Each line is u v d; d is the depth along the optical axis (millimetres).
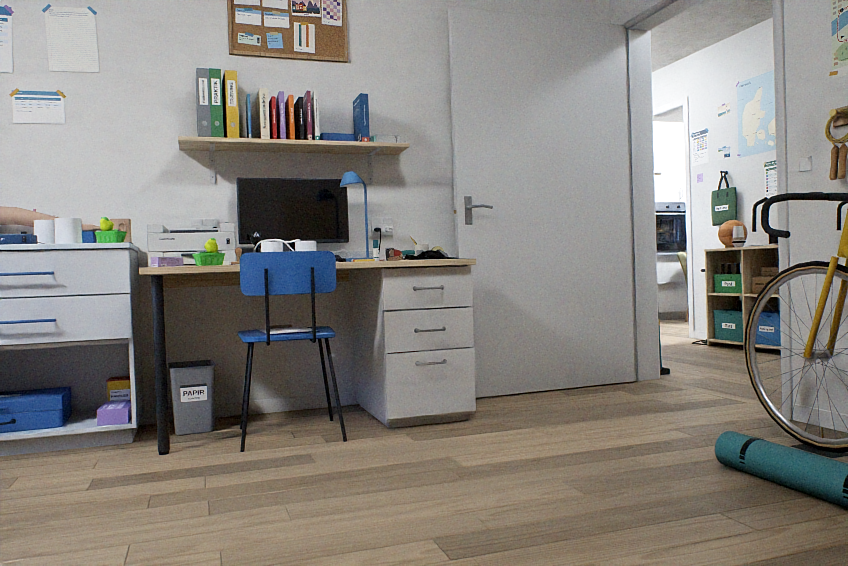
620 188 3915
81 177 3160
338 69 3539
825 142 2707
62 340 2746
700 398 3428
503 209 3653
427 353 2998
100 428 2809
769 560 1544
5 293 2681
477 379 3604
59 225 2765
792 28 2835
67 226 2768
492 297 3632
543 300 3741
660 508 1898
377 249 3008
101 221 2817
